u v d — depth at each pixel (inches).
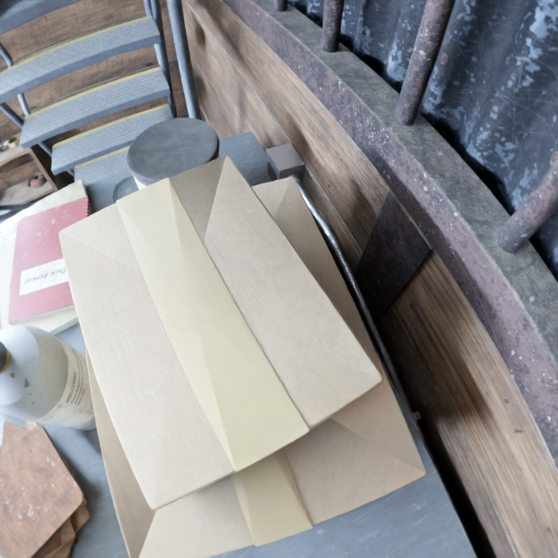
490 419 11.85
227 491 9.54
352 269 20.68
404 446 10.21
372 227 16.54
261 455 7.01
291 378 7.85
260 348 8.17
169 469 6.79
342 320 8.54
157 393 7.60
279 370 7.94
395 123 12.49
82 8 42.80
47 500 12.32
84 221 9.91
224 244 9.54
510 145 10.60
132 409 7.39
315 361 8.05
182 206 10.14
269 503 9.38
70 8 41.73
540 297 9.02
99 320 8.40
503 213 10.52
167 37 54.86
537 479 9.54
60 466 13.24
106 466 9.67
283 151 22.22
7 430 13.62
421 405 17.46
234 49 26.54
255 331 8.38
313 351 8.16
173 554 8.46
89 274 9.03
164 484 6.63
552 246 10.35
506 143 10.66
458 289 11.80
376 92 13.51
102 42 30.65
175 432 7.19
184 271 9.10
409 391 18.43
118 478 9.52
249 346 8.18
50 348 11.48
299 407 7.54
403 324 16.98
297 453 10.15
